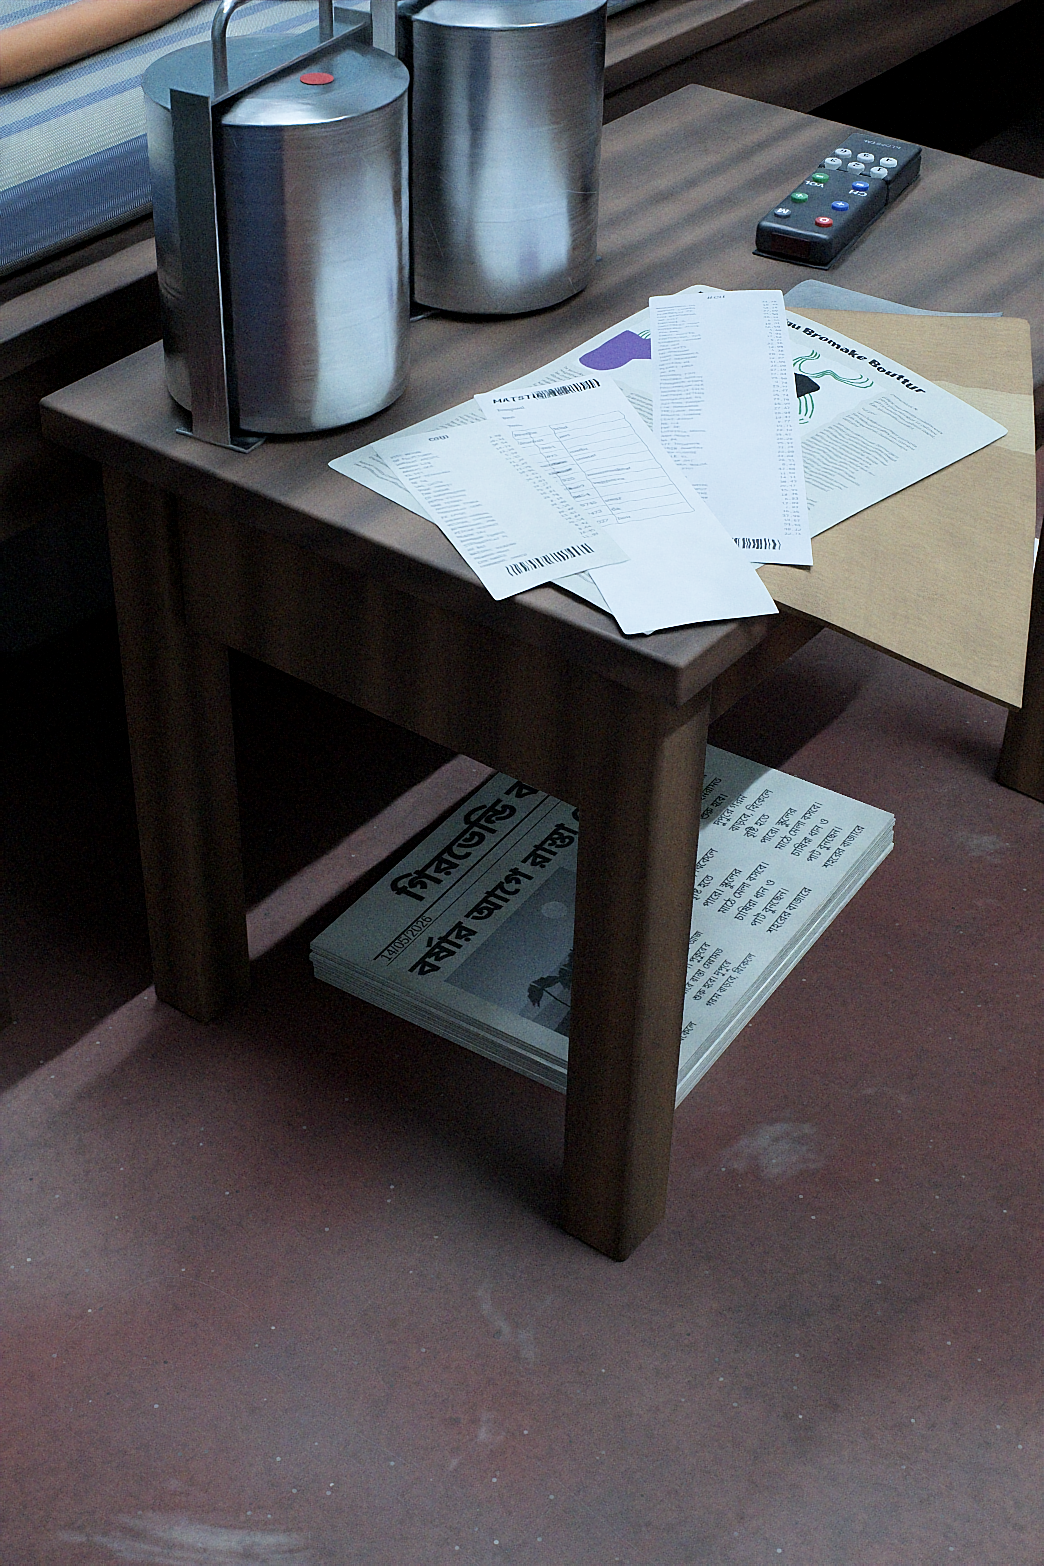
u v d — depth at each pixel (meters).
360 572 1.068
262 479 1.094
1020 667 1.051
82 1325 1.202
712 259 1.316
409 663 1.124
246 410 1.110
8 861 1.517
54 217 1.213
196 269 1.066
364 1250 1.249
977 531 1.090
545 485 1.089
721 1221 1.272
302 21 1.358
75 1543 1.093
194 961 1.362
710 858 1.491
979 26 2.687
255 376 1.098
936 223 1.368
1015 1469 1.140
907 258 1.324
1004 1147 1.323
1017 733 1.578
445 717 1.127
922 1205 1.285
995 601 1.067
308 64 1.073
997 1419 1.165
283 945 1.454
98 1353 1.187
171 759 1.274
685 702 1.034
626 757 1.047
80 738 1.632
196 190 1.041
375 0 1.151
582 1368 1.187
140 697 1.263
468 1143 1.317
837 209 1.326
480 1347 1.196
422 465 1.106
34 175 1.195
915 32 1.895
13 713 1.656
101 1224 1.260
